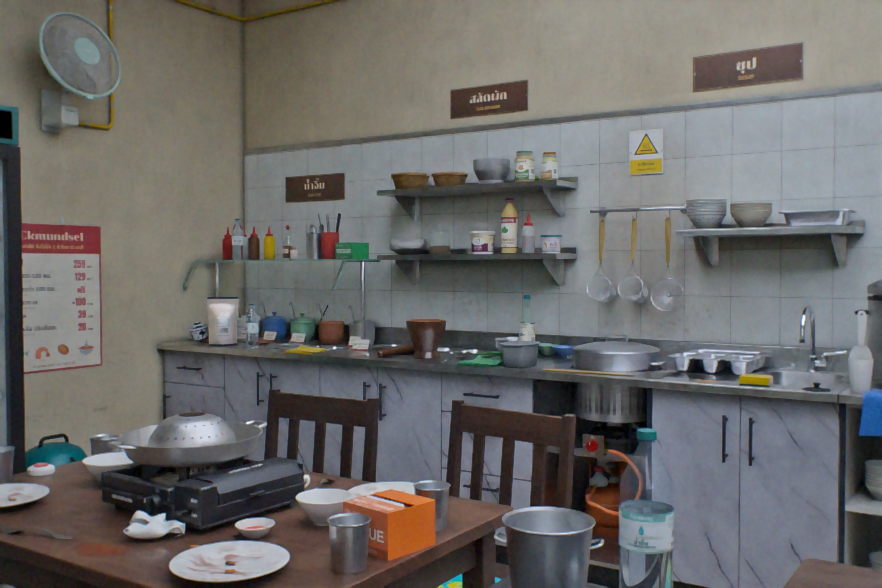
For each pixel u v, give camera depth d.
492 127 4.328
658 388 3.218
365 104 4.782
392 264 4.698
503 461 2.425
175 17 4.872
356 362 4.012
